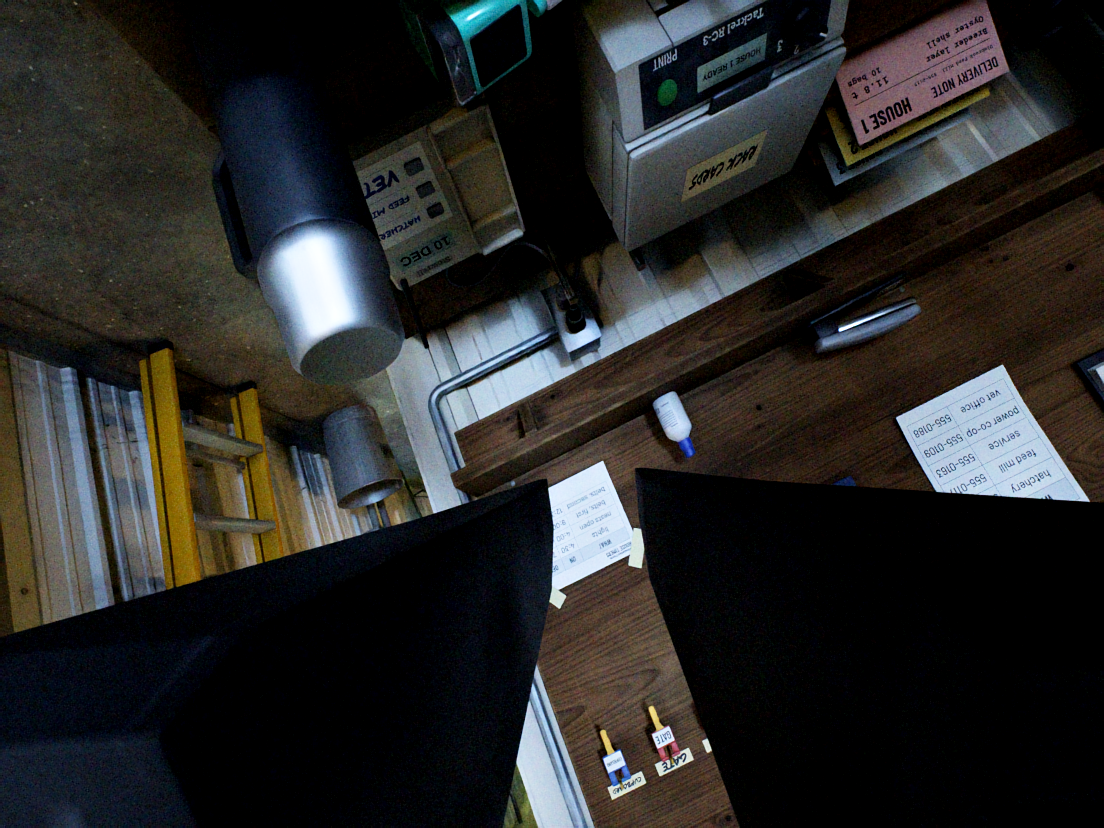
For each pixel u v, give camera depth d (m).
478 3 0.353
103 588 1.383
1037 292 0.758
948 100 0.617
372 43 0.425
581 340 0.789
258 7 0.348
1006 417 0.724
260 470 2.016
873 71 0.613
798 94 0.486
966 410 0.731
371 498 2.853
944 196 0.807
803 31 0.424
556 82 0.536
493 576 0.063
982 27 0.613
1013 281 0.766
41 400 1.444
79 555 1.373
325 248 0.300
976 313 0.762
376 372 0.347
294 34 0.360
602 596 0.736
